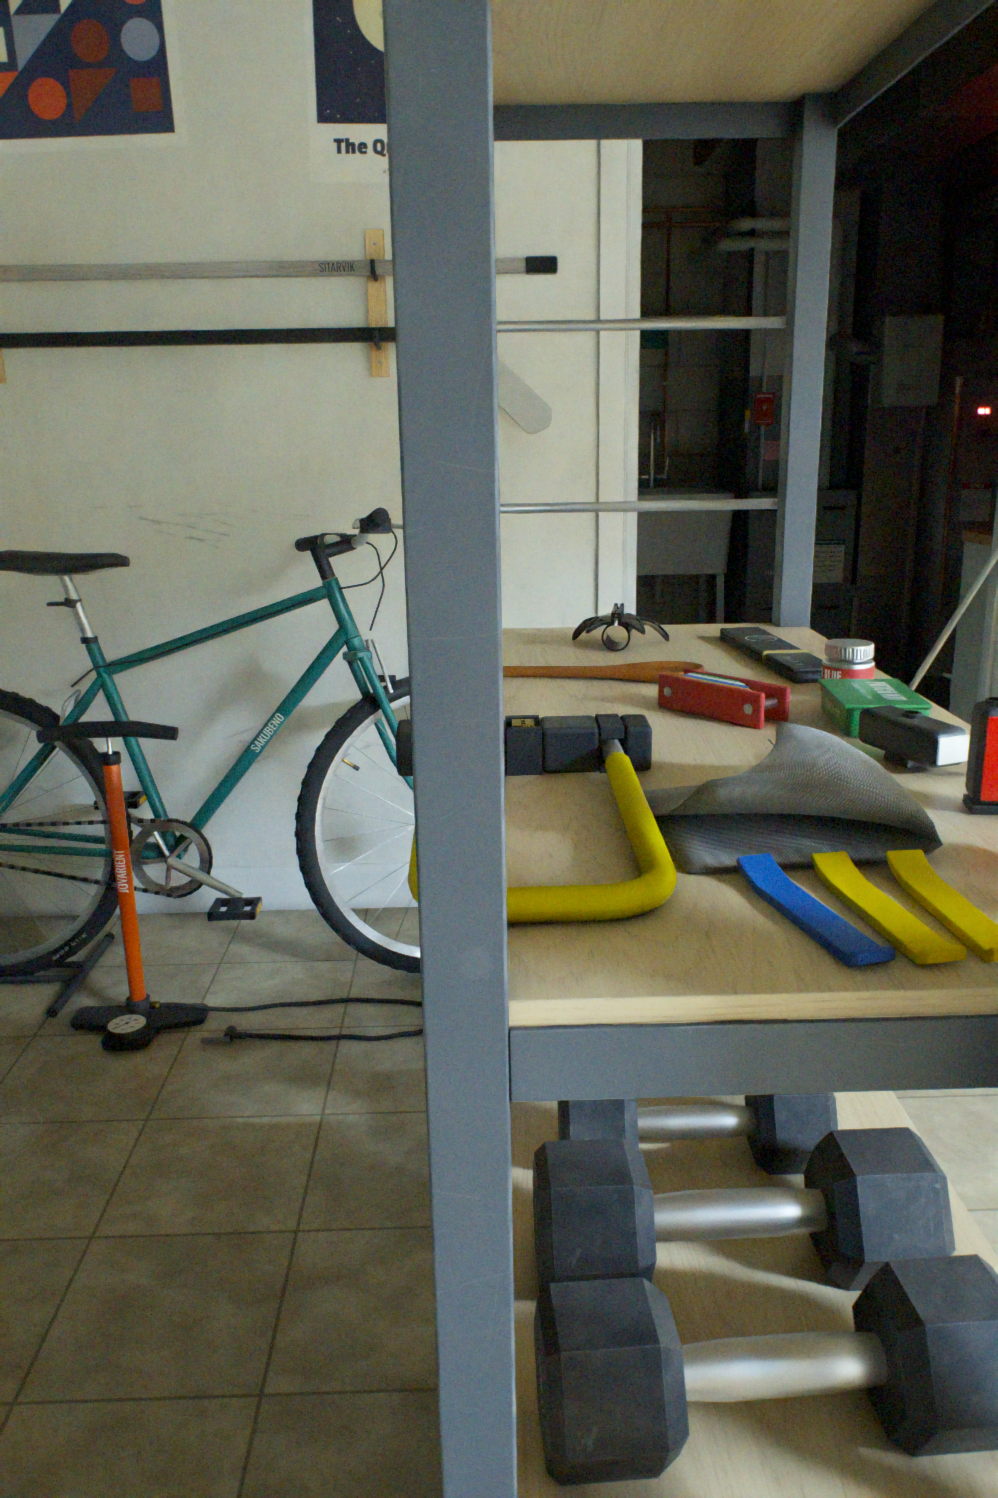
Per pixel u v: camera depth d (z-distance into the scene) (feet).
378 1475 4.357
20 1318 5.161
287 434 8.509
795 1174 3.116
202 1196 5.961
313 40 7.814
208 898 9.445
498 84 3.646
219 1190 6.005
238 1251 5.557
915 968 1.612
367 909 9.472
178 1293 5.294
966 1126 6.435
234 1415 4.633
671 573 16.380
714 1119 3.111
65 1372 4.860
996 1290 2.262
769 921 1.771
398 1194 5.949
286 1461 4.423
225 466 8.560
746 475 16.118
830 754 2.045
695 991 1.558
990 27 9.932
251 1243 5.610
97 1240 5.650
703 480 18.035
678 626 4.336
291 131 7.965
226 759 9.171
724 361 17.218
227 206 8.084
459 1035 1.542
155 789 8.068
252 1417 4.623
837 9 3.031
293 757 9.180
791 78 3.637
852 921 1.766
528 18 3.058
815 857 1.928
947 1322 2.184
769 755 2.122
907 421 15.624
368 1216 5.788
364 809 9.312
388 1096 6.822
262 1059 7.246
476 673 1.409
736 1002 1.550
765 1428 2.333
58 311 8.242
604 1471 2.158
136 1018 7.534
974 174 14.323
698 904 1.838
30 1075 7.112
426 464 1.340
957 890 1.874
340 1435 4.533
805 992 1.551
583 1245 2.559
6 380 8.359
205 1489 4.312
